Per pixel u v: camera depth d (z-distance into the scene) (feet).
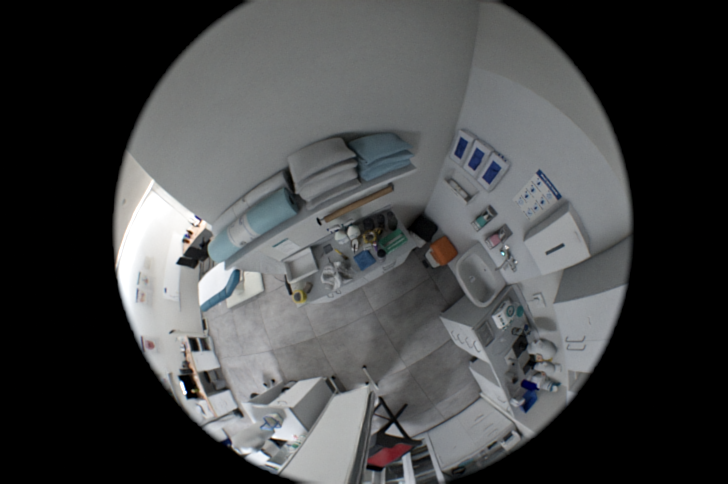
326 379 3.859
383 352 4.490
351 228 3.367
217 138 0.764
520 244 2.194
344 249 3.739
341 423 1.391
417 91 1.536
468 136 2.174
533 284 1.947
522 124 1.098
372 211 3.954
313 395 2.524
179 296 3.017
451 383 3.321
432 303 5.288
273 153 1.435
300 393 2.390
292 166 1.356
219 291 3.821
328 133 1.647
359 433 0.982
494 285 2.974
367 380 3.866
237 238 1.252
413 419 2.491
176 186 0.597
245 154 1.183
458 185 3.335
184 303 3.251
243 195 1.575
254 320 5.045
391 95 1.497
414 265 6.137
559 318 0.678
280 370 3.855
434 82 1.427
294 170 1.280
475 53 0.790
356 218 3.835
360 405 2.165
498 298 2.729
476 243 3.555
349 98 1.337
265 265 5.153
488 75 0.983
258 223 1.318
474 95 1.557
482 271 3.404
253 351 4.152
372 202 3.597
